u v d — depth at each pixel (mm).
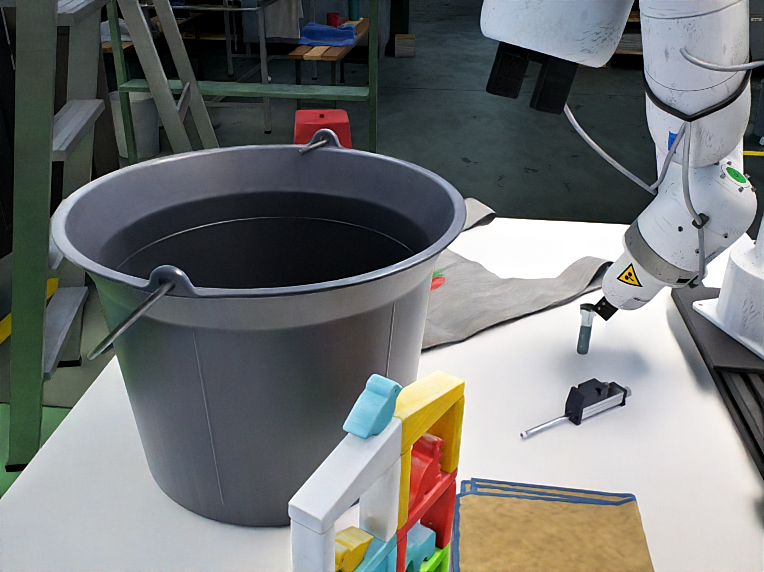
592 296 952
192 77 1810
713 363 750
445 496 491
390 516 422
